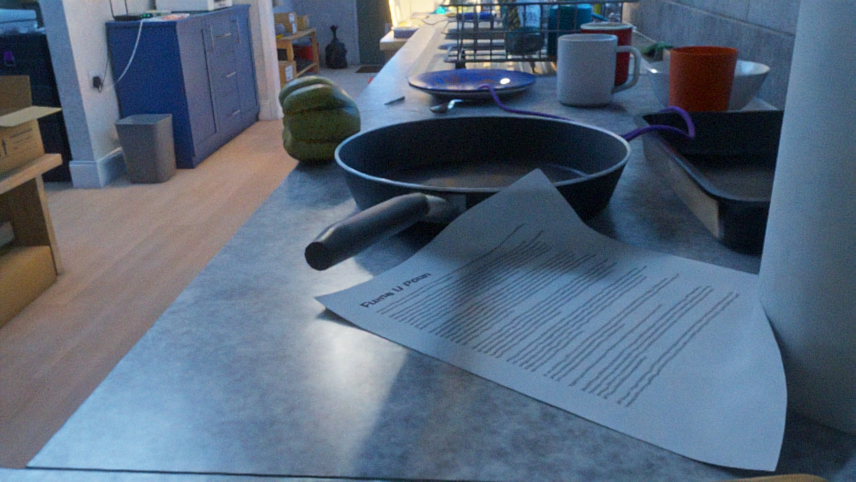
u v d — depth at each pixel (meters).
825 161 0.312
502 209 0.545
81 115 3.782
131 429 0.355
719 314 0.445
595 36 1.059
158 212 3.499
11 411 1.976
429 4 4.960
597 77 1.009
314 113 0.747
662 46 1.335
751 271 0.503
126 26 3.932
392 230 0.435
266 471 0.323
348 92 6.385
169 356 0.419
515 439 0.339
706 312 0.447
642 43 1.685
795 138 0.329
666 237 0.566
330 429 0.350
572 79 1.018
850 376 0.327
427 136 0.765
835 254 0.317
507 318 0.448
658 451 0.328
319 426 0.352
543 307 0.461
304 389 0.383
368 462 0.326
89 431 0.354
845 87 0.298
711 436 0.333
